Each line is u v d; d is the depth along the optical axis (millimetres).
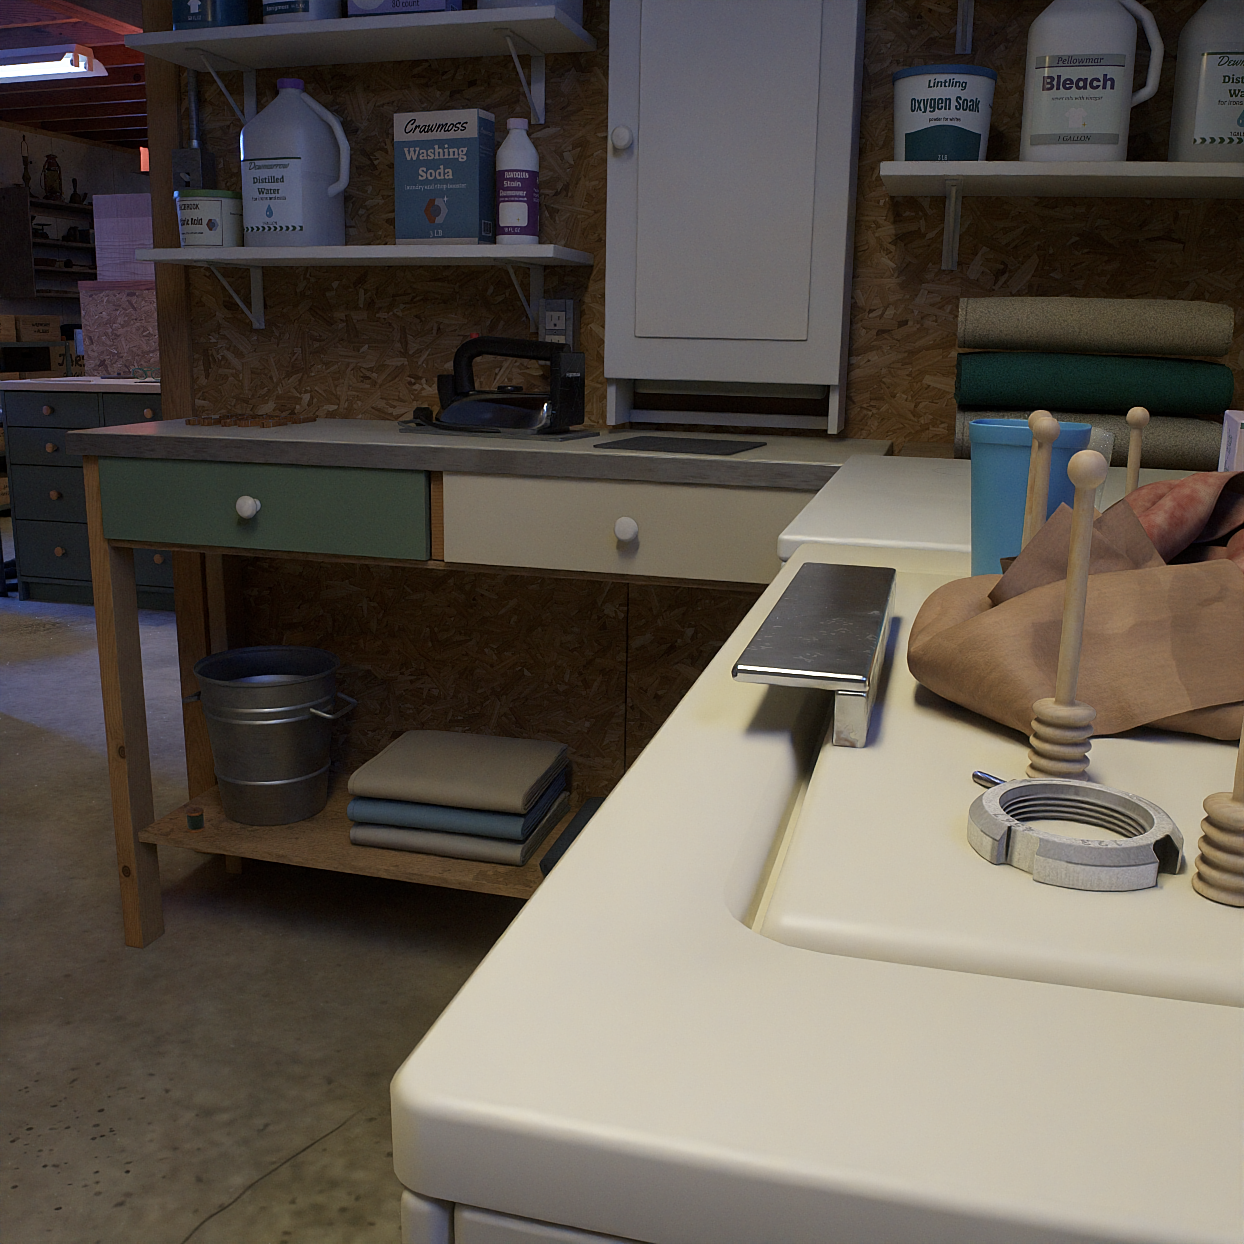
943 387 1928
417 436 1862
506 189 1896
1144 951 291
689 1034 256
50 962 2044
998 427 644
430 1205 238
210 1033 1852
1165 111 1756
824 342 1820
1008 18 1783
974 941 297
